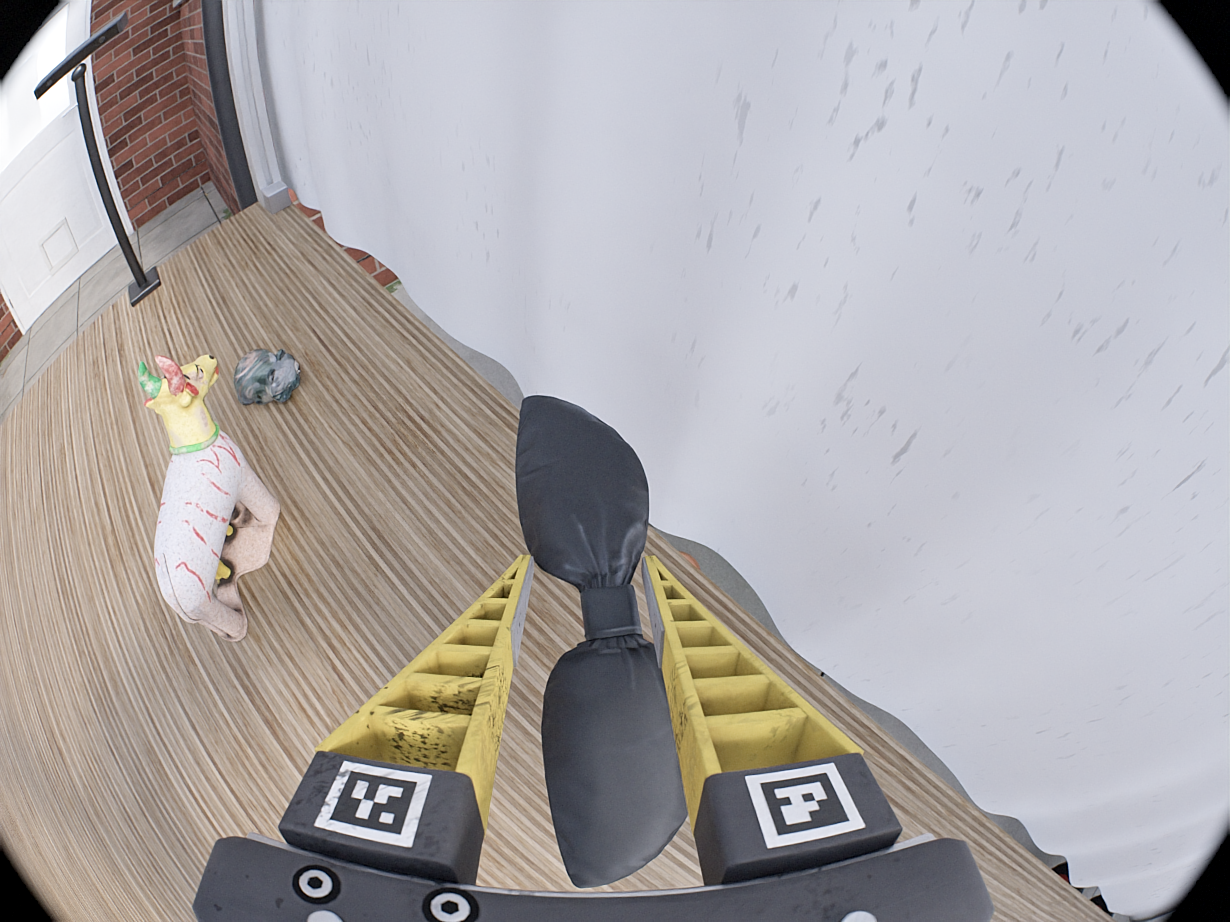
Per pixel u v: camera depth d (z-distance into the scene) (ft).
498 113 0.952
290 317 1.712
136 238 5.695
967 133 0.416
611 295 1.061
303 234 1.985
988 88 0.353
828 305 0.717
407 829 0.225
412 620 1.236
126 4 2.062
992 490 0.639
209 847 0.787
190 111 5.164
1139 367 0.363
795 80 0.490
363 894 0.167
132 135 4.441
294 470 1.401
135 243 5.618
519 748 1.110
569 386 1.372
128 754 0.842
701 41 0.557
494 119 0.972
